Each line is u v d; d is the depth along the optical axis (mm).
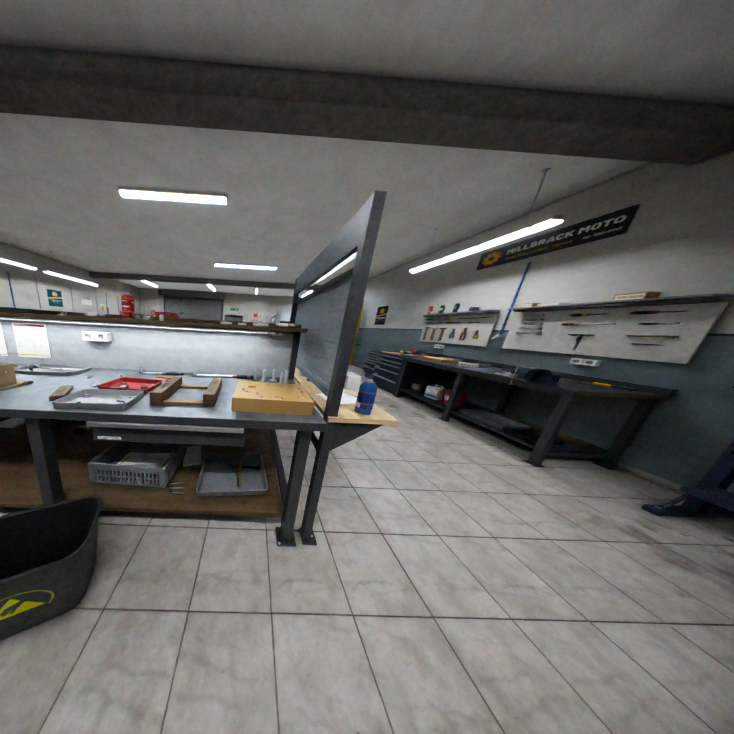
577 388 1567
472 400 2817
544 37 1016
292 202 2456
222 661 610
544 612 761
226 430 738
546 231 2240
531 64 1117
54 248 4629
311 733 508
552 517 1177
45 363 1330
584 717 551
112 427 731
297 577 826
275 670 600
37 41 1135
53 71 1188
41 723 502
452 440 1995
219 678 580
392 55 1112
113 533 956
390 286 4777
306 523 945
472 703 563
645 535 1097
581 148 1425
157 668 591
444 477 1463
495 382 2574
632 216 1724
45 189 2471
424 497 1271
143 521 1021
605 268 1836
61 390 865
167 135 1664
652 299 1521
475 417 2205
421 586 819
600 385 1736
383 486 1344
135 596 742
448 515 1152
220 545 930
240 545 934
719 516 1238
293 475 862
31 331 1272
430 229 2901
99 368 1341
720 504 1079
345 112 1276
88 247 4437
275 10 977
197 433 779
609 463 1673
